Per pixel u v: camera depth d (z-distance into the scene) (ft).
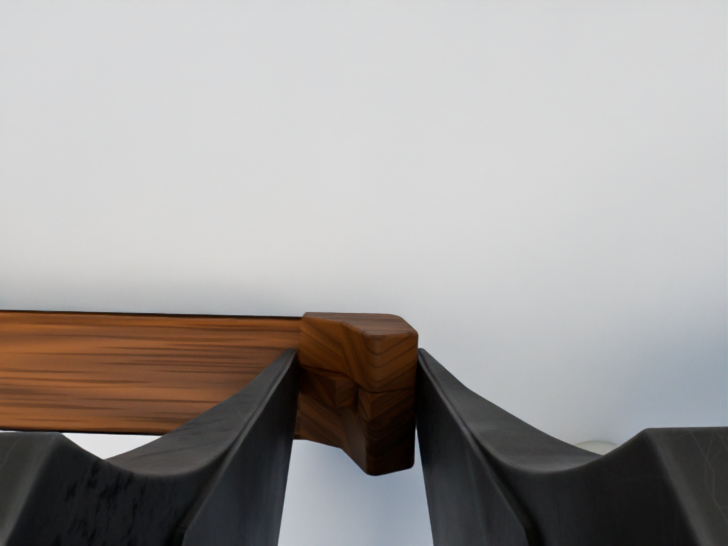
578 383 0.661
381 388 0.428
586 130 0.684
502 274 0.675
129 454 0.246
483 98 0.693
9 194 0.714
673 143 0.677
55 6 0.731
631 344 0.662
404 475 0.663
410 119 0.695
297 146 0.700
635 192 0.675
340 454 0.668
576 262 0.672
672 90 0.682
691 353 0.657
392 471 0.441
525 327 0.669
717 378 0.654
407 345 0.434
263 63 0.710
